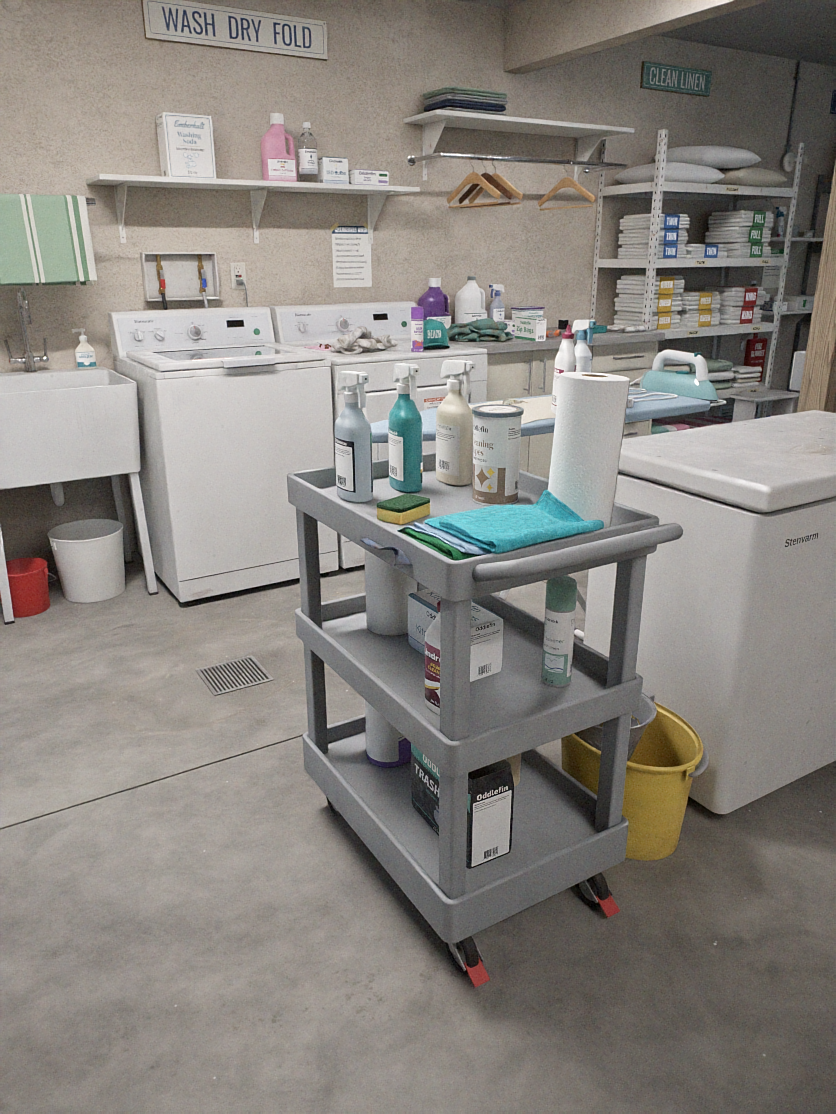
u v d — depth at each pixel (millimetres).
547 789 1837
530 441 4145
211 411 3038
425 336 3606
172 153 3276
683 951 1619
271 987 1545
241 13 3410
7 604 3069
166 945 1641
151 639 2961
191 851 1901
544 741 1456
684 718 1980
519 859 1624
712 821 1990
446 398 1774
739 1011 1490
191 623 3088
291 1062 1401
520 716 1506
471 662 1613
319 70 3655
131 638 2970
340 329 3816
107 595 3304
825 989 1533
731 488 1742
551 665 1594
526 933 1664
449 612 1294
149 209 3463
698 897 1755
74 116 3228
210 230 3614
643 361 4386
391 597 1797
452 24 3907
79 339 3412
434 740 1384
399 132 3927
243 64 3488
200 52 3390
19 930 1680
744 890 1773
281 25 3503
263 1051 1420
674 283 4601
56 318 3402
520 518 1393
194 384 2977
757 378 5139
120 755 2270
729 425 2277
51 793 2110
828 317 2451
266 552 3322
